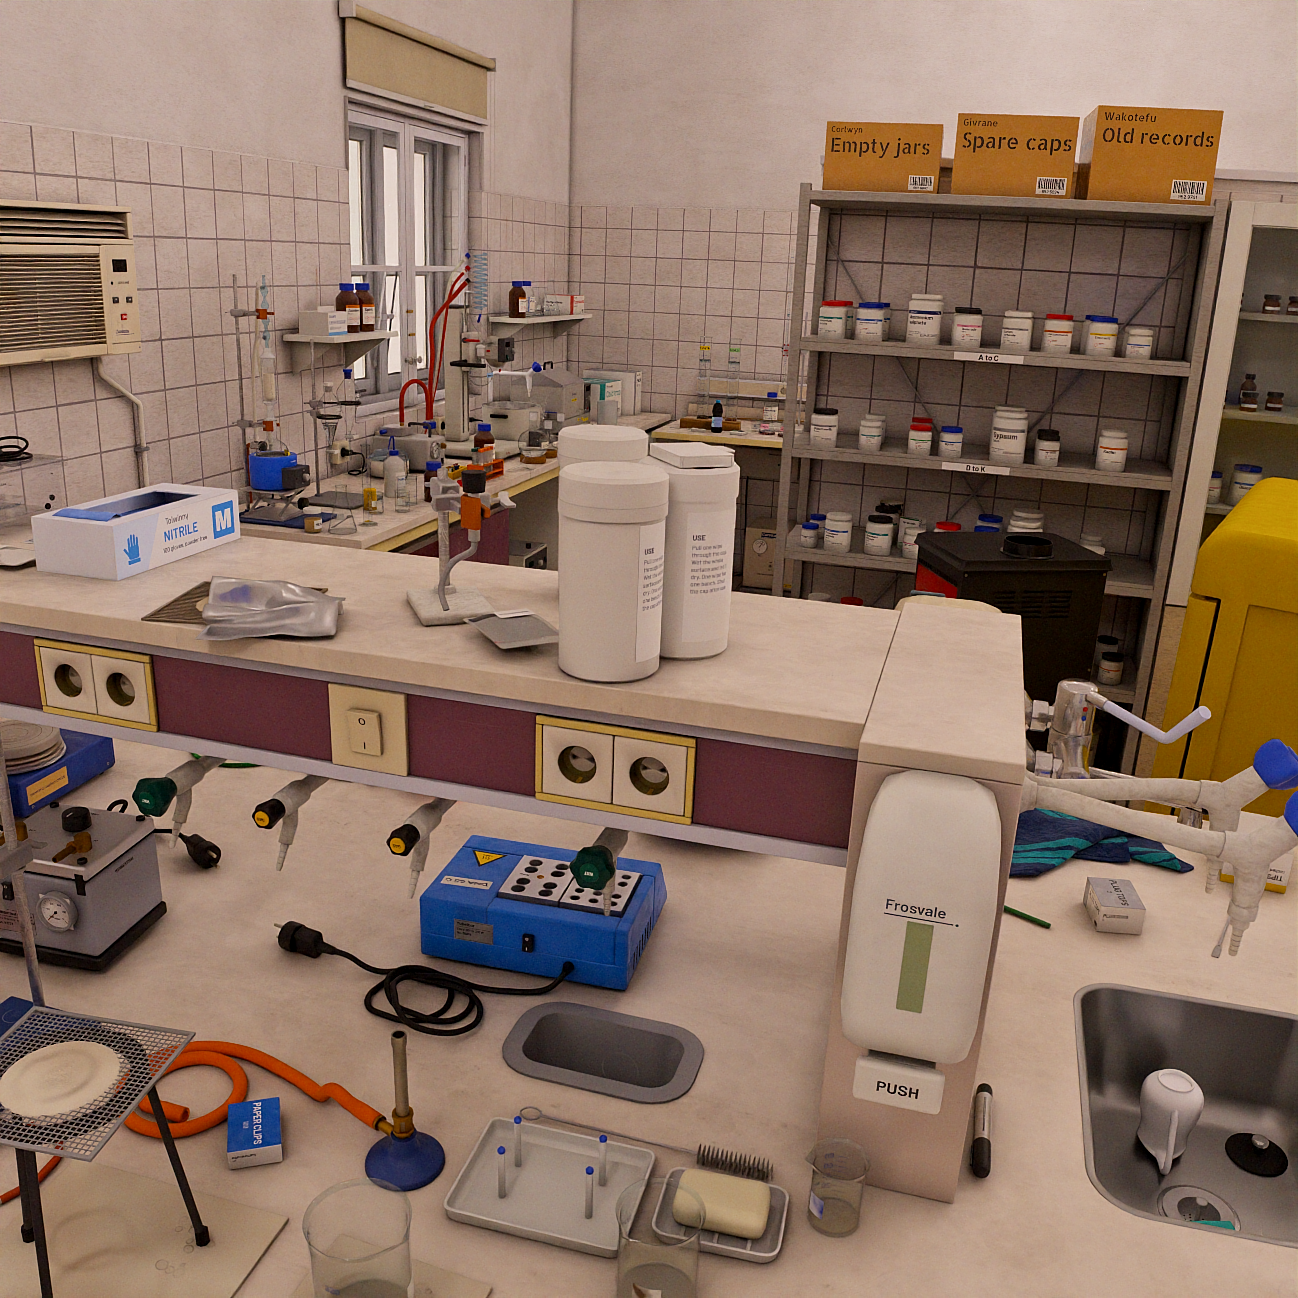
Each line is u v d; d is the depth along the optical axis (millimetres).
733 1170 1094
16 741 1727
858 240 3805
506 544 4633
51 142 2921
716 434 5934
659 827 1095
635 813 1097
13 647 1272
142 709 1235
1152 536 3776
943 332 3813
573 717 1091
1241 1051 1379
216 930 1455
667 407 6664
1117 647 3782
